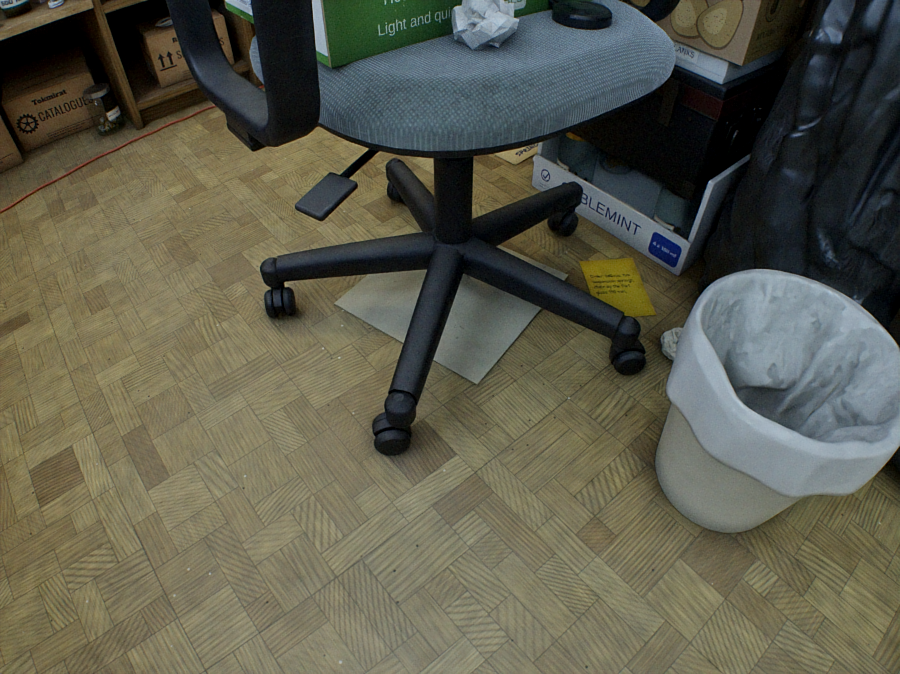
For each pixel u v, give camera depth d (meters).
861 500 0.699
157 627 0.609
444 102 0.465
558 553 0.676
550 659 0.590
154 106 1.460
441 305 0.800
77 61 1.453
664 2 0.656
